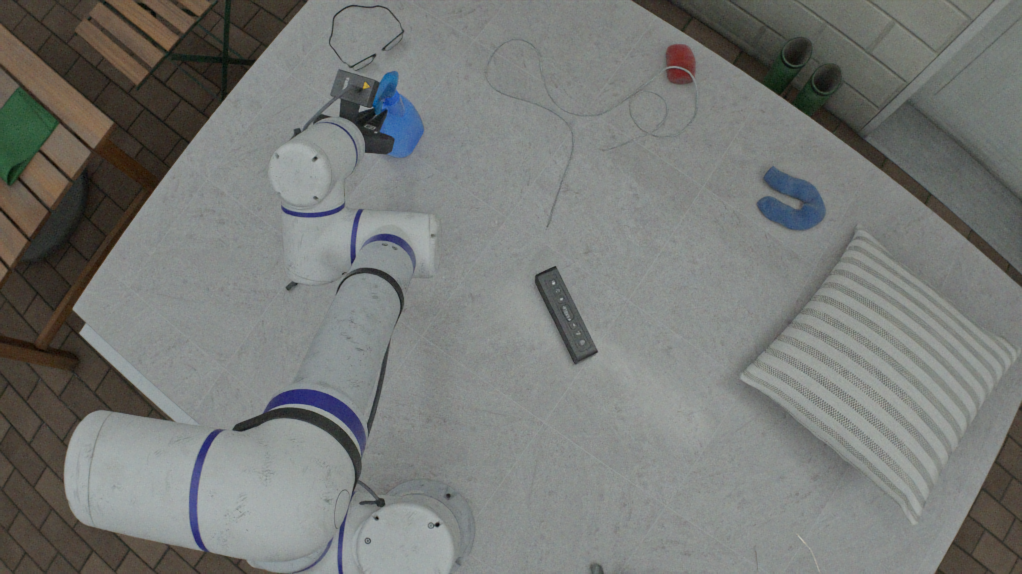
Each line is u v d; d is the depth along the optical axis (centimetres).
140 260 155.1
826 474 144.7
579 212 155.7
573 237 154.7
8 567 211.6
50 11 251.0
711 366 149.4
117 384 223.3
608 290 152.6
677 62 156.0
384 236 110.3
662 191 156.4
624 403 148.3
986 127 215.7
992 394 146.8
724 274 152.9
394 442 147.4
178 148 238.1
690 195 156.2
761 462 145.5
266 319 152.4
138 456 63.4
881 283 138.0
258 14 247.1
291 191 109.3
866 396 127.8
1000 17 174.3
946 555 208.9
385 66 162.6
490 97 160.8
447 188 157.1
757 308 151.5
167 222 156.7
